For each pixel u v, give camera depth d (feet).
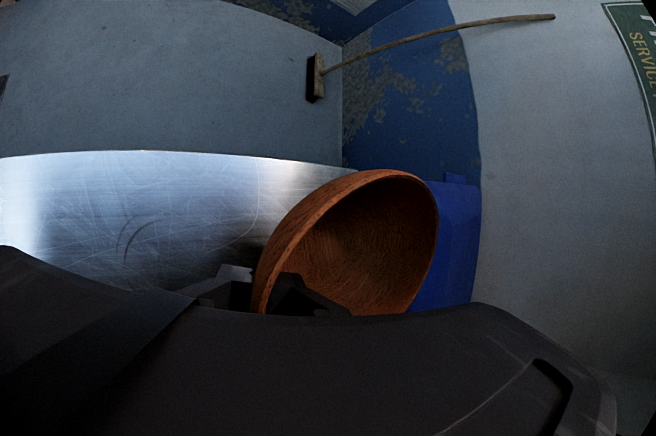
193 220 0.466
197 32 2.350
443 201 1.171
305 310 0.244
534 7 0.975
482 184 2.161
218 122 2.863
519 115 1.643
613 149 0.744
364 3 2.664
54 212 0.240
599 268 0.933
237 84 2.944
